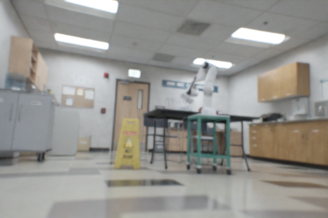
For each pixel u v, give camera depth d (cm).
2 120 323.2
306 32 499.0
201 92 767.1
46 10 452.1
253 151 581.3
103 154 513.3
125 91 688.4
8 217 106.1
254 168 363.7
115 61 691.1
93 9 446.4
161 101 720.5
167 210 117.7
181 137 686.8
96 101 660.8
